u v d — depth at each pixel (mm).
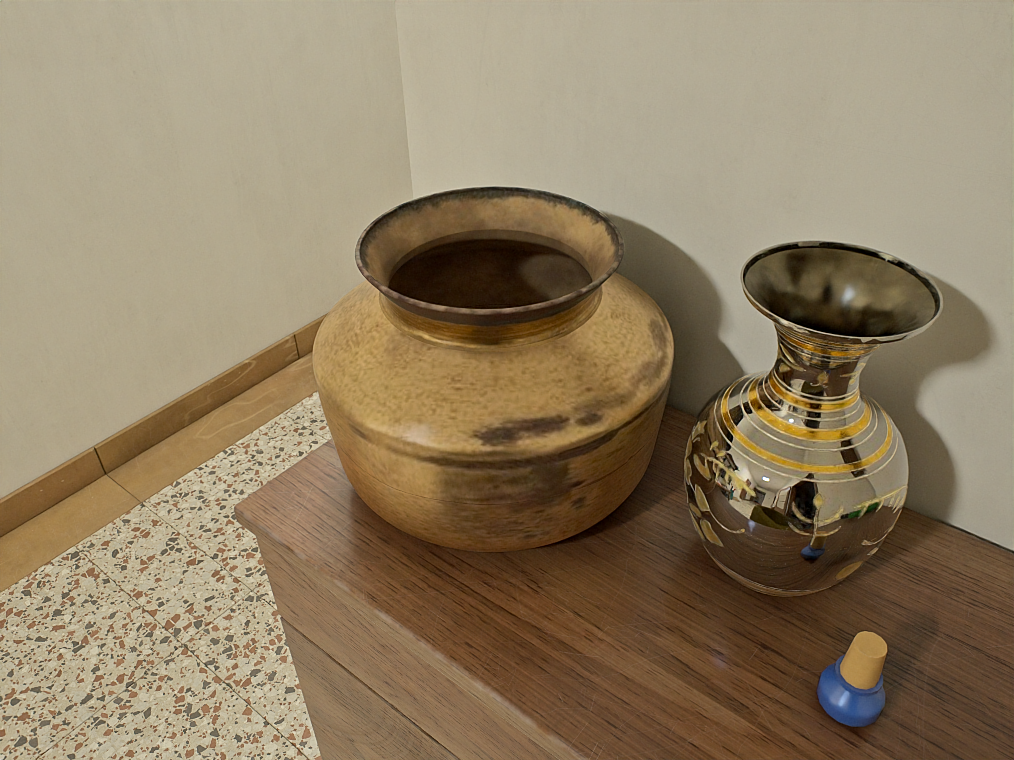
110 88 1626
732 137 531
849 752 432
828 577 472
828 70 474
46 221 1623
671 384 668
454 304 671
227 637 1566
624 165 594
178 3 1669
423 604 514
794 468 441
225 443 2013
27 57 1490
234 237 1984
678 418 652
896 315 428
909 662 473
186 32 1705
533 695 462
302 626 640
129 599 1643
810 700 456
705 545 511
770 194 534
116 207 1725
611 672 473
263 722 1425
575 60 578
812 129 496
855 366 426
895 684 463
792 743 437
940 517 570
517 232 578
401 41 673
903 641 485
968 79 432
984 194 454
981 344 494
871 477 441
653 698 459
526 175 658
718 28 503
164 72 1699
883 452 449
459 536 510
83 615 1614
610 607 509
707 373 639
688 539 551
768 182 530
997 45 417
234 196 1942
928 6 427
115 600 1641
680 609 506
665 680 468
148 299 1864
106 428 1901
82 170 1642
